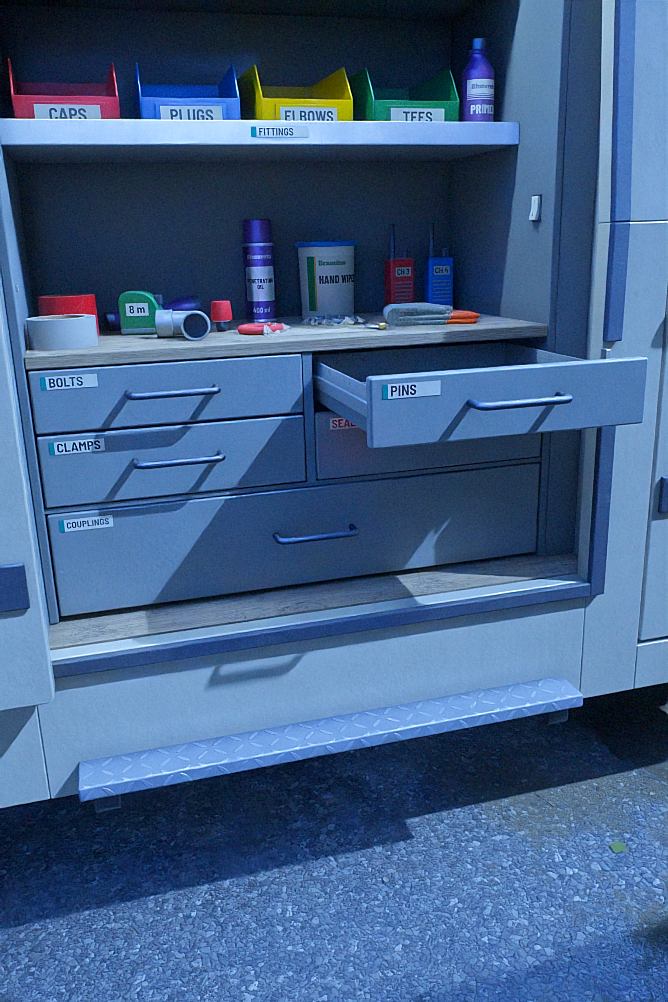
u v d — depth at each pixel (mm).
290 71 1707
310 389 1438
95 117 1376
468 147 1578
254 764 1374
